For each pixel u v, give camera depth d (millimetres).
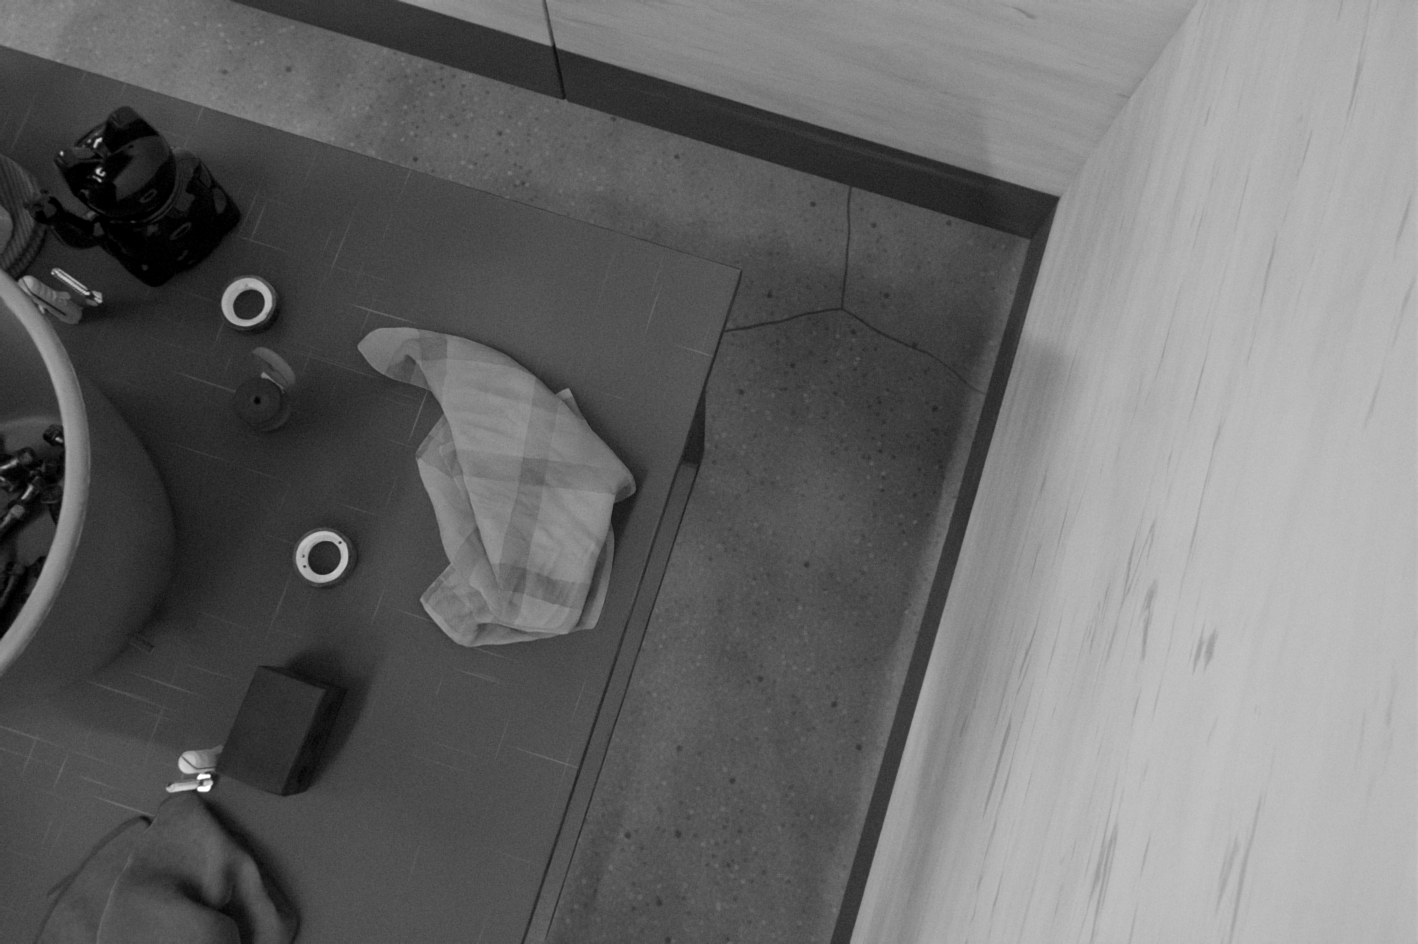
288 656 945
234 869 903
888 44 1405
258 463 971
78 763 929
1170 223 1016
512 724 937
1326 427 601
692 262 1003
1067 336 1290
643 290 998
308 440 974
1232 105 942
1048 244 1594
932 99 1488
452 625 944
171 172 905
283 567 957
